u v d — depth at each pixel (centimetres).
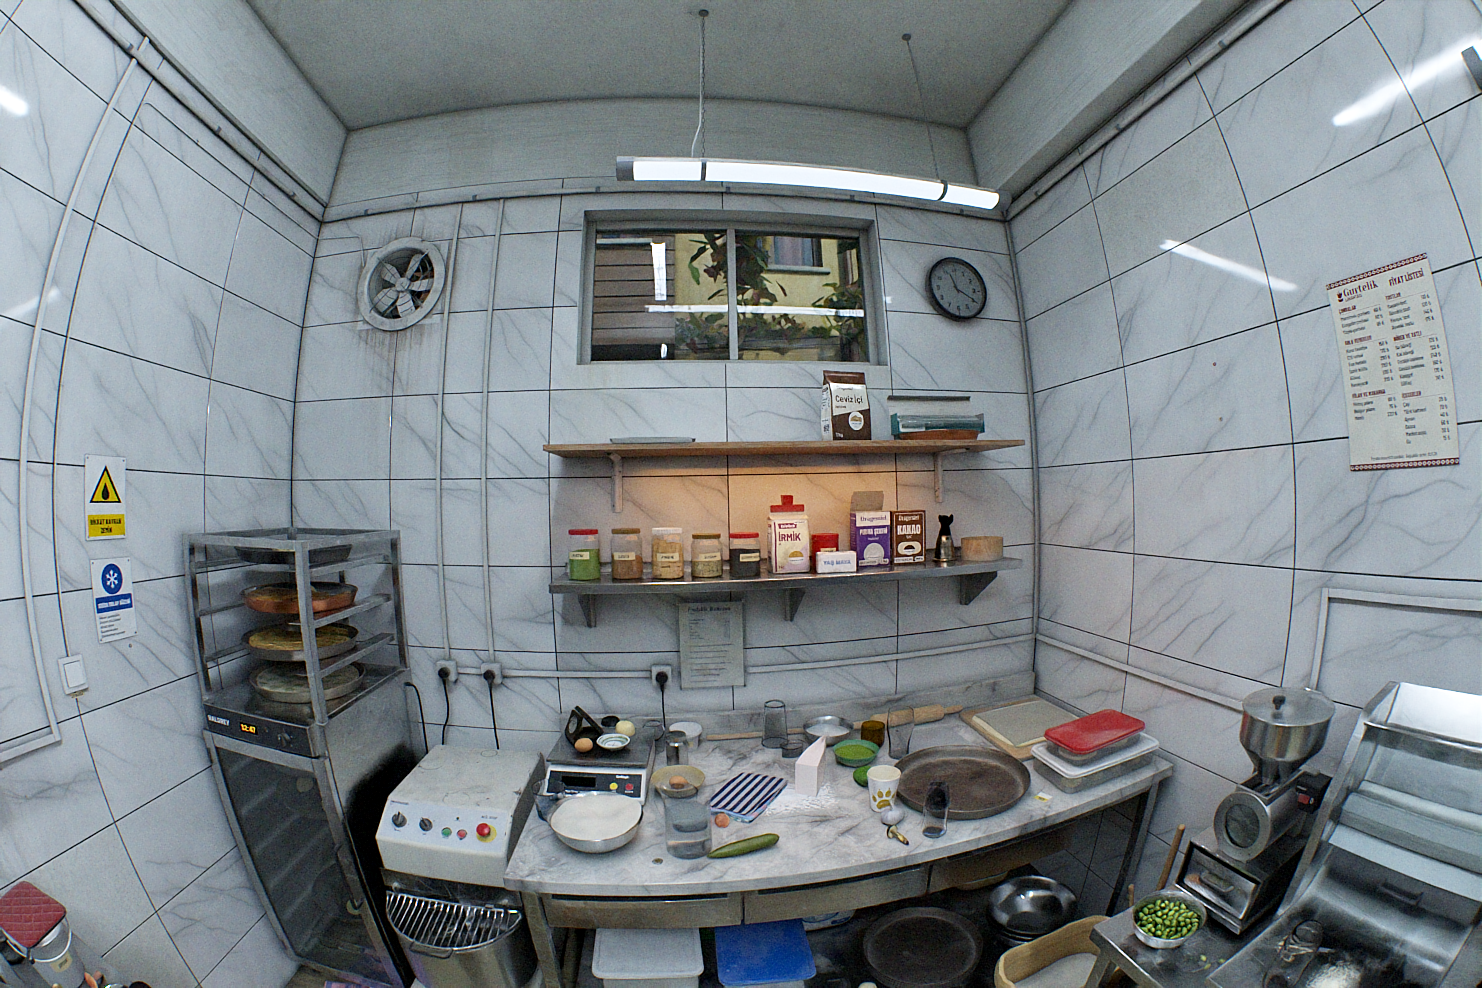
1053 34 134.6
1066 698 170.7
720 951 117.1
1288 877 47.8
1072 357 173.7
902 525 175.5
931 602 190.4
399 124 179.2
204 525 117.7
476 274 179.8
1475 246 27.9
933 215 200.9
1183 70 96.6
